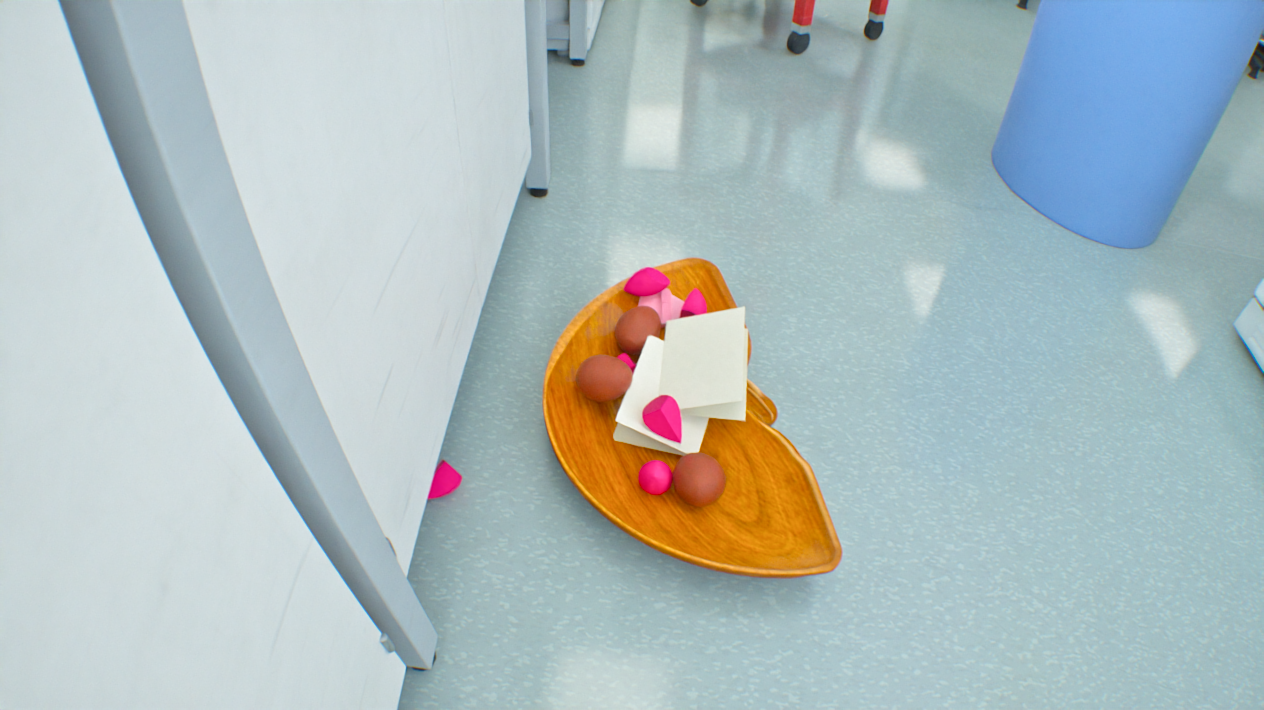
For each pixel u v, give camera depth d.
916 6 2.228
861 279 1.118
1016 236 1.233
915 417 0.919
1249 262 1.254
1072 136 1.158
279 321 0.334
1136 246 1.237
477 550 0.770
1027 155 1.280
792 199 1.271
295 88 0.358
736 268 1.124
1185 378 0.983
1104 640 0.678
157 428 0.238
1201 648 0.655
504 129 0.928
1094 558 0.758
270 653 0.330
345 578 0.491
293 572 0.362
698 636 0.707
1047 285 1.134
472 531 0.787
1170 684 0.628
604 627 0.713
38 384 0.170
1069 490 0.832
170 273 0.269
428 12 0.561
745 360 0.880
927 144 1.462
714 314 0.889
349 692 0.440
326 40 0.384
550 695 0.658
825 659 0.687
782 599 0.737
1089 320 1.074
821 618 0.721
